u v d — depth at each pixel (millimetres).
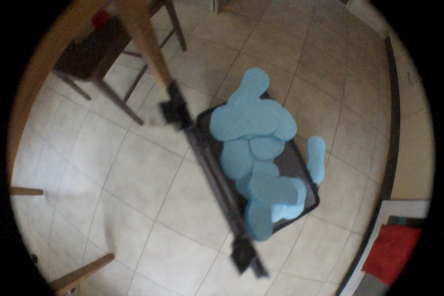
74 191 793
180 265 757
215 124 614
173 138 837
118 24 422
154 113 853
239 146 629
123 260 751
